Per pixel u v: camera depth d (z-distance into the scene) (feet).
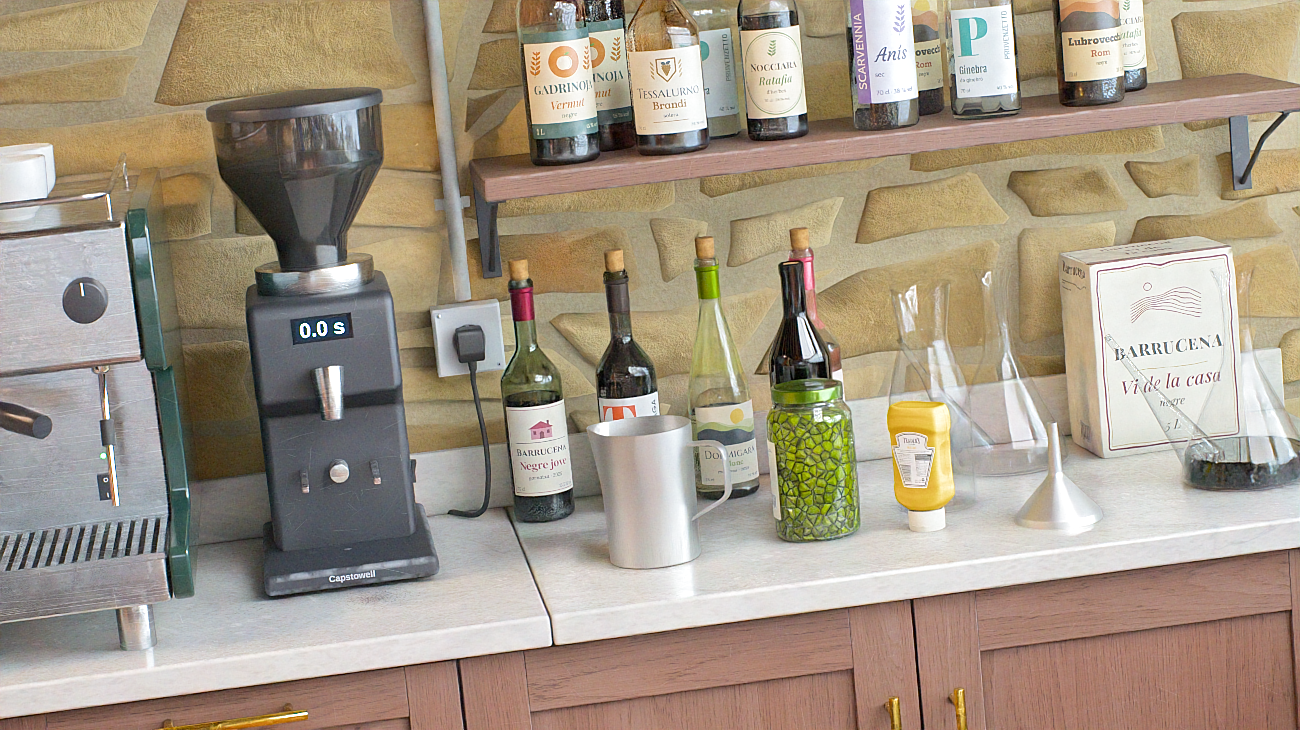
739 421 11.871
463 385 12.170
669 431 10.851
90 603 10.293
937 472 10.995
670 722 10.623
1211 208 12.515
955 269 12.375
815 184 12.270
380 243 12.058
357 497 11.369
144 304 10.251
